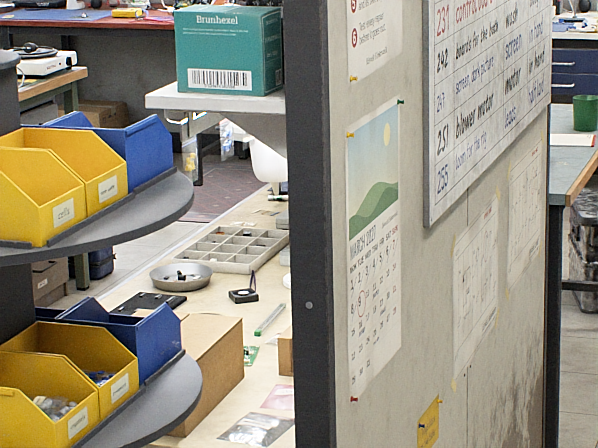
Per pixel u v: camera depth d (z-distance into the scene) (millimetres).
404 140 2582
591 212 5350
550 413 4178
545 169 3884
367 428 2478
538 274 3884
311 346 2251
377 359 2506
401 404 2673
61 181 1825
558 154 4417
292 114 2167
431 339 2851
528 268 3746
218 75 2220
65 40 8017
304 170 2183
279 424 2425
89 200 1835
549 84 3791
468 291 3122
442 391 2962
